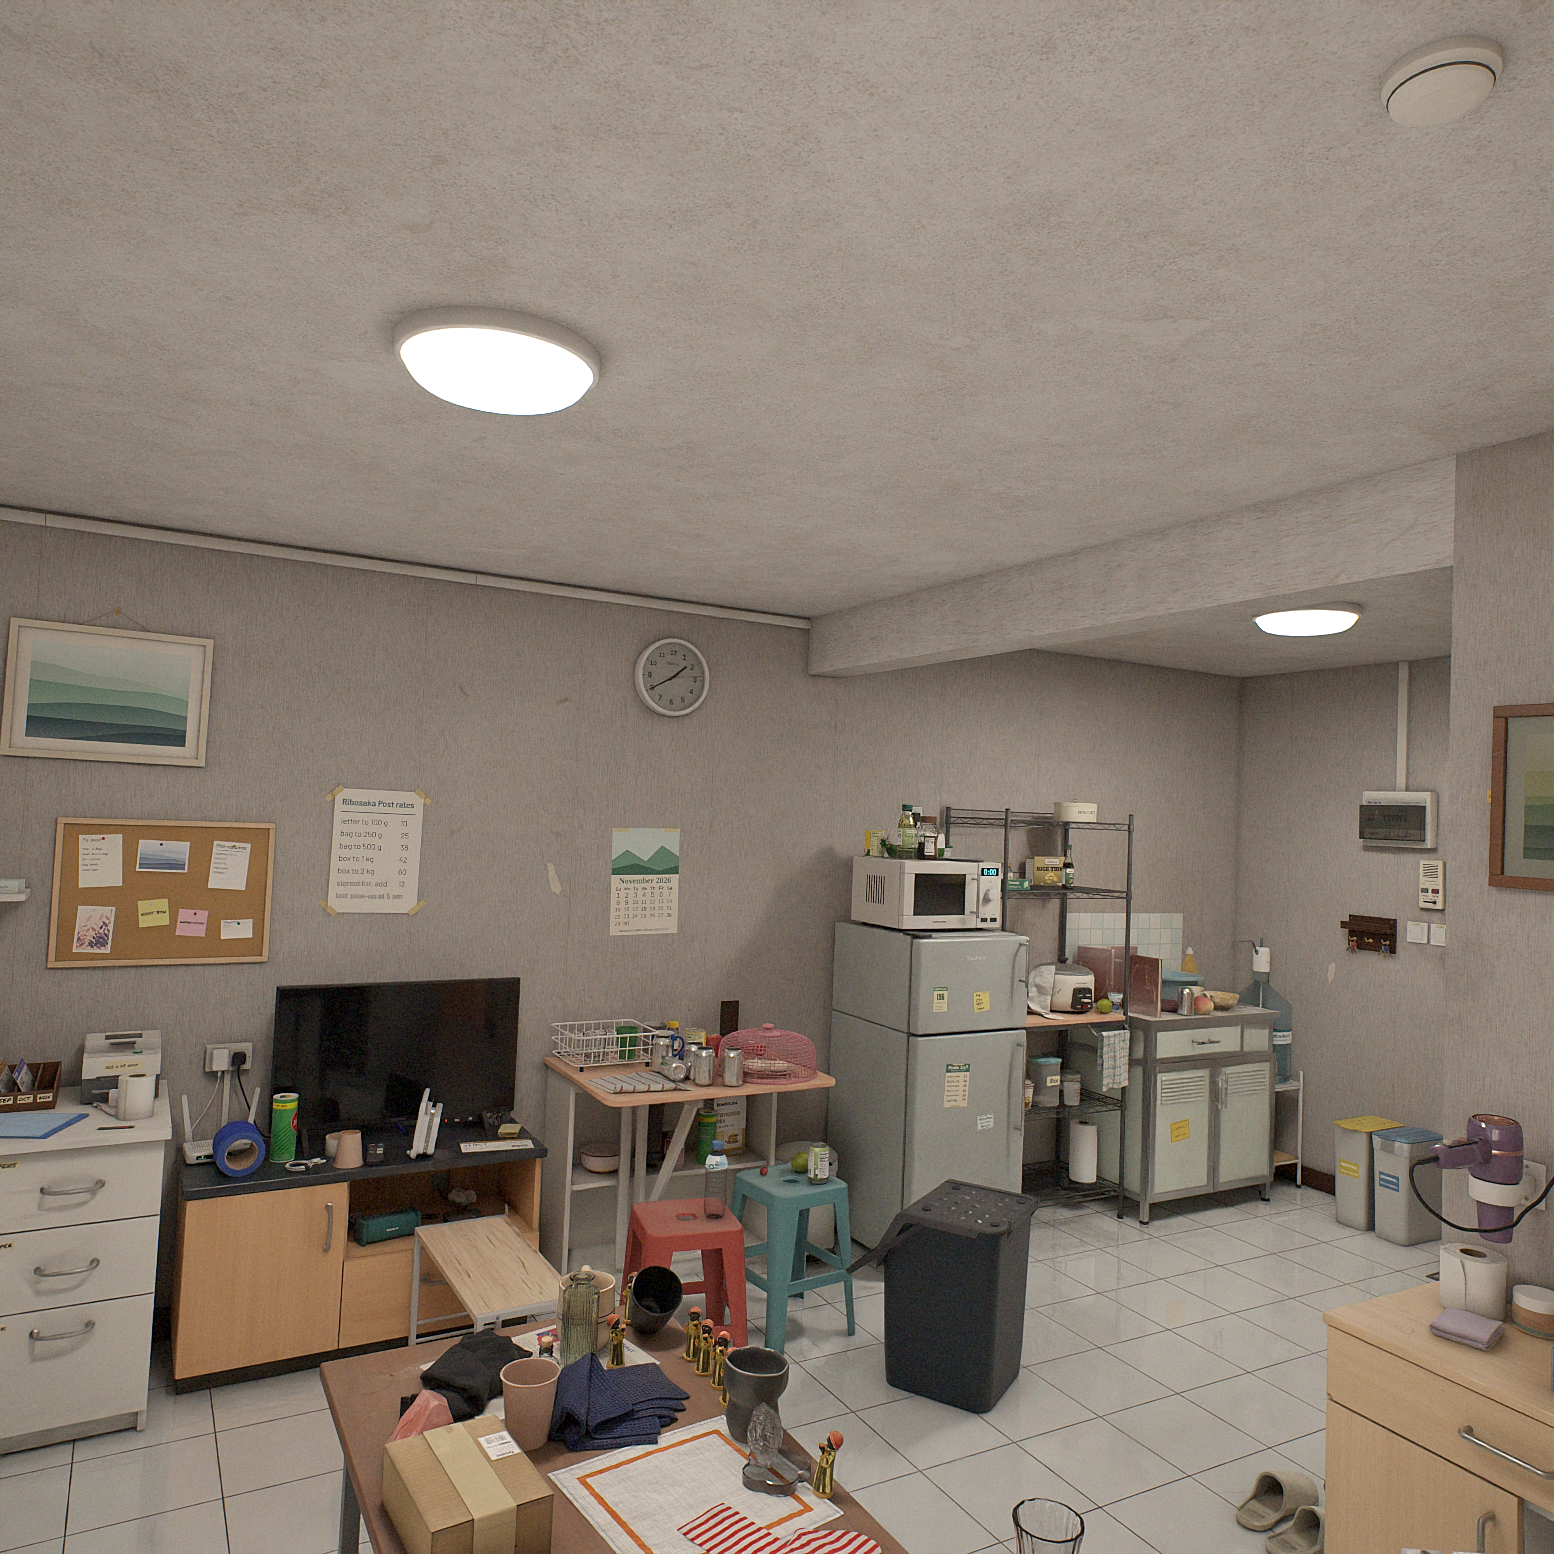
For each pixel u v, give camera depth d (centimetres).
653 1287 190.9
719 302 172.6
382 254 162.1
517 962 387.4
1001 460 242.3
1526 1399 173.8
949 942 402.9
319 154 137.7
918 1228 314.5
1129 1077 472.4
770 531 311.3
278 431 243.3
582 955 398.7
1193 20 109.0
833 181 138.6
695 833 420.6
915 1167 394.5
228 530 337.9
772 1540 135.5
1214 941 556.1
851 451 240.3
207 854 341.0
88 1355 278.5
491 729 384.1
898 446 235.8
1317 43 111.6
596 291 170.7
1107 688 523.4
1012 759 495.3
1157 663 530.8
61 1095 312.0
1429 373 188.8
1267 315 169.9
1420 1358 186.6
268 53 119.5
